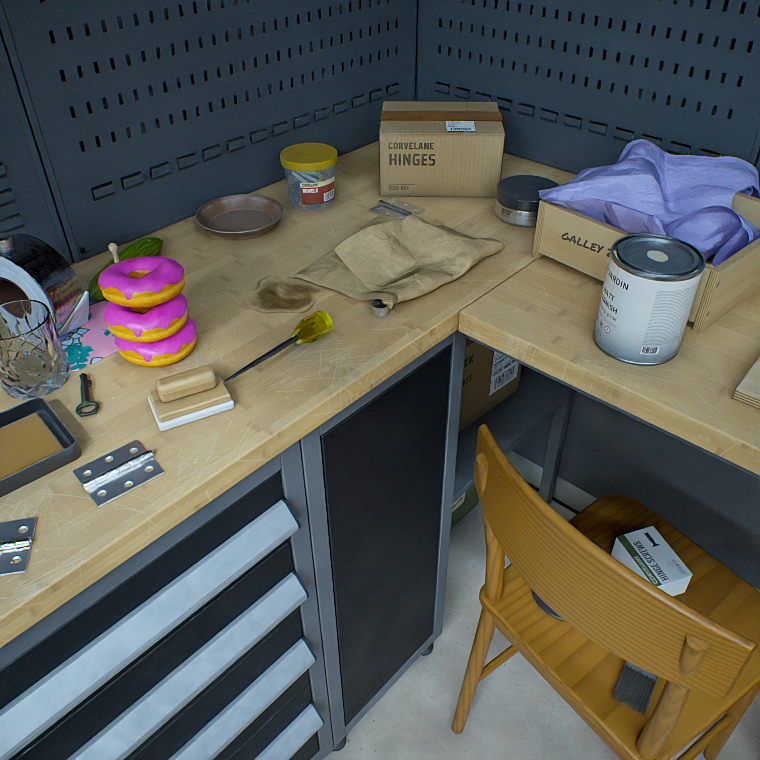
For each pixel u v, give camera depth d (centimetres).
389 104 135.3
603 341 92.8
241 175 129.5
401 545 124.1
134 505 73.5
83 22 98.2
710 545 167.3
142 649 77.7
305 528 97.7
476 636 129.7
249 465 80.7
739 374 89.7
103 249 115.0
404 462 111.7
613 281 87.9
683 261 86.6
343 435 95.2
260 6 117.7
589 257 105.0
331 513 101.5
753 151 114.7
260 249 116.0
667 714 90.9
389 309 101.8
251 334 97.3
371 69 142.6
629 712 106.2
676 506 168.8
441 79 149.2
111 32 101.5
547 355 93.9
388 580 126.3
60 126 101.8
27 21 92.9
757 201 106.9
